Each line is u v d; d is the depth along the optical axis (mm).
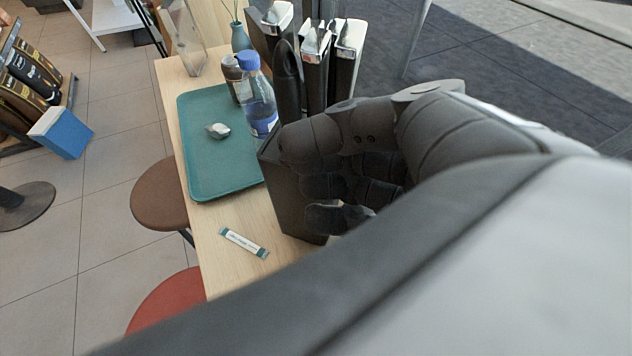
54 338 1168
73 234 1476
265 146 238
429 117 57
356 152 105
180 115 564
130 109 2166
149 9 1982
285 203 297
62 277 1330
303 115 269
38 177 1718
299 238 405
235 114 589
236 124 568
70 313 1230
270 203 450
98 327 1197
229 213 436
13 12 3318
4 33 1749
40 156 1831
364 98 104
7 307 1242
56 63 2587
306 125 103
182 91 646
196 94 622
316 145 104
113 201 1614
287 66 143
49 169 1761
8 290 1288
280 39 147
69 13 3328
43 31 3008
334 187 157
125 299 1272
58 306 1248
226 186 466
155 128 2028
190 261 1392
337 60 143
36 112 1763
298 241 407
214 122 571
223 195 438
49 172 1745
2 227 1476
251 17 687
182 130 534
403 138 67
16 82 1694
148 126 2041
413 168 56
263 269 380
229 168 491
